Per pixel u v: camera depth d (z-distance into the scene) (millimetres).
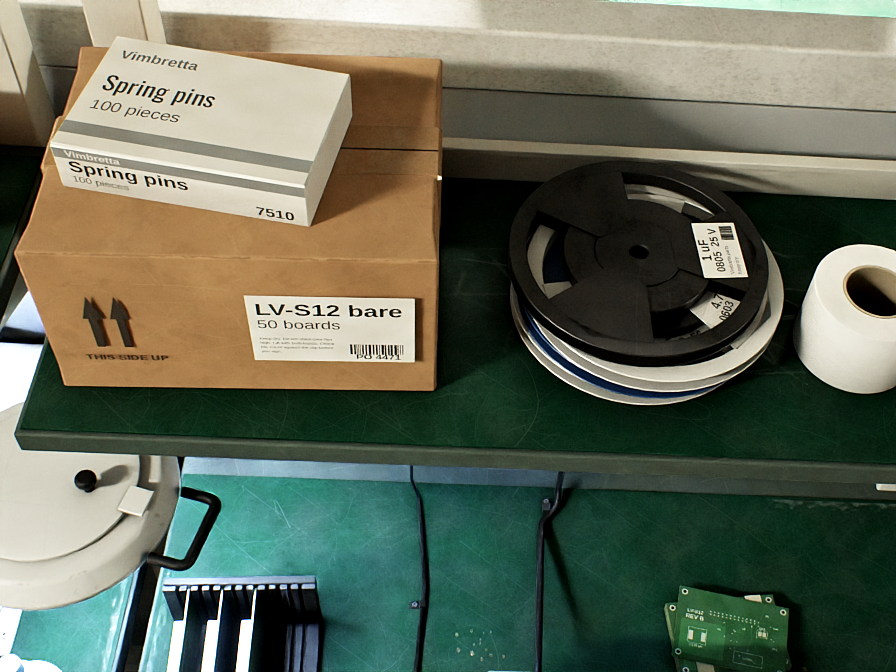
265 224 684
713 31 910
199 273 675
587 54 908
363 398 766
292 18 886
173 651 1043
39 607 863
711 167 893
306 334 718
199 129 681
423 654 1130
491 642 1143
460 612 1160
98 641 1117
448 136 976
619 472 765
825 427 776
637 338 750
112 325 709
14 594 858
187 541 1189
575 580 1190
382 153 728
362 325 713
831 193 915
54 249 661
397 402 766
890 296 800
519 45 901
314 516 1216
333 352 734
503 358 795
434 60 789
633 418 770
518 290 784
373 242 681
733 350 765
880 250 800
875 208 911
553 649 1142
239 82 710
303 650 1119
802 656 1155
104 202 687
